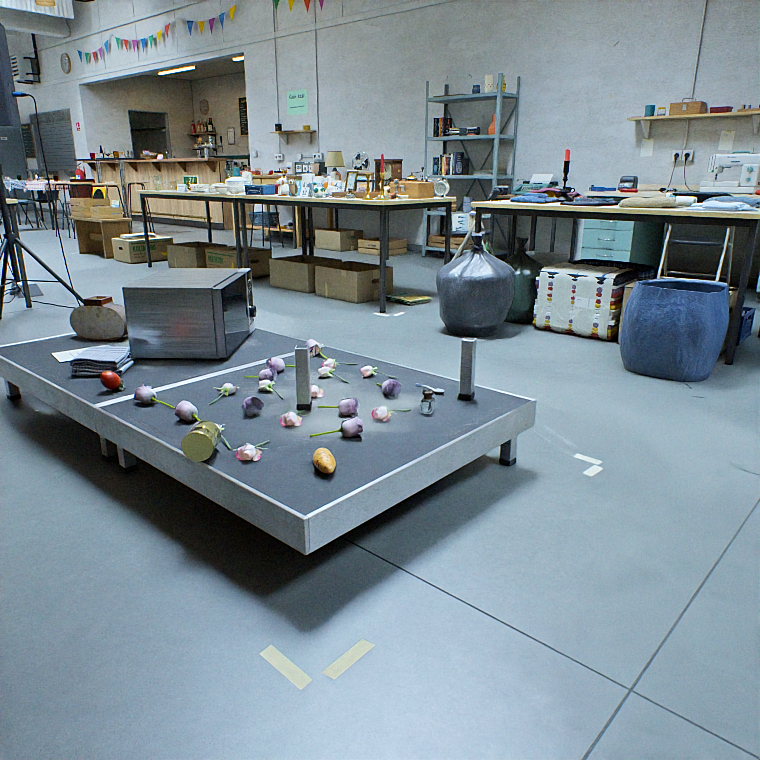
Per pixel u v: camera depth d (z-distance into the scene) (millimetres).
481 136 6239
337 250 7575
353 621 1369
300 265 4984
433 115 6992
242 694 1178
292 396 2074
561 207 3525
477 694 1178
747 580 1507
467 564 1567
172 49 9921
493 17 6258
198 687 1194
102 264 6525
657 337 2897
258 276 5750
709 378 2968
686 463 2108
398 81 7198
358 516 1479
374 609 1406
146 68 10528
